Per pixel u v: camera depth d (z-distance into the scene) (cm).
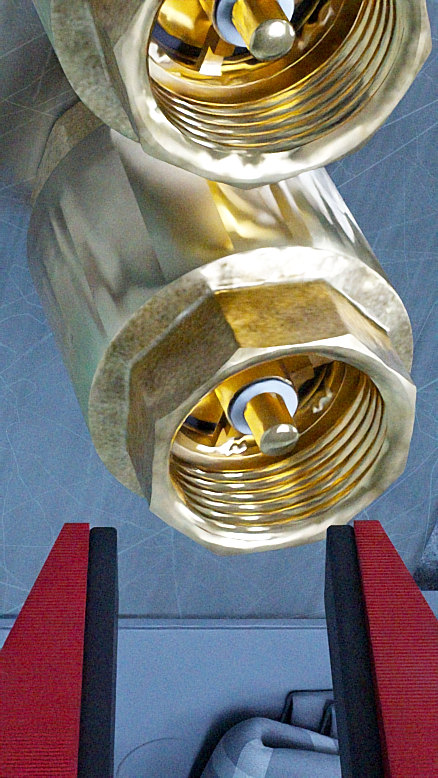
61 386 37.0
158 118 25.8
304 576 41.7
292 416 31.8
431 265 37.7
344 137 26.7
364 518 41.2
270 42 25.7
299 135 26.8
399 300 30.5
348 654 14.8
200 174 26.4
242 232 29.5
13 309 35.7
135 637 160.8
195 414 31.4
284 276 29.5
